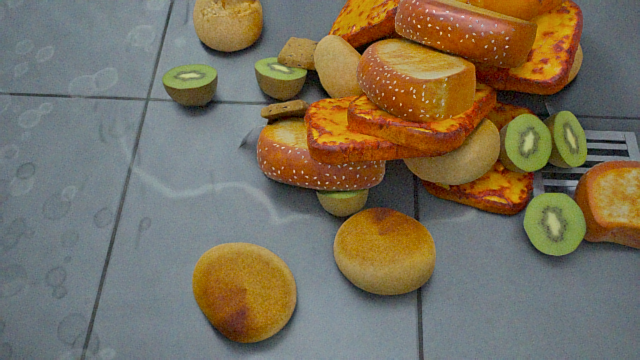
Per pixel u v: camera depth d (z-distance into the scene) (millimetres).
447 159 522
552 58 536
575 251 558
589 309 530
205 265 487
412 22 529
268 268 492
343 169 521
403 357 509
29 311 529
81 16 713
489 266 551
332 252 558
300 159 530
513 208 561
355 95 590
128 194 589
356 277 501
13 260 554
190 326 522
